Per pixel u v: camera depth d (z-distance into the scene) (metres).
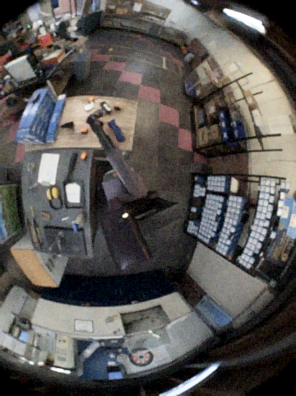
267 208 0.650
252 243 0.785
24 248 0.703
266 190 0.664
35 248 0.708
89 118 0.534
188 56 1.121
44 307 0.584
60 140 0.697
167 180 1.992
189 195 2.233
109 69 1.072
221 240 1.305
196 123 1.791
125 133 0.885
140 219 0.596
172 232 2.264
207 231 1.622
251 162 1.243
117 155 0.641
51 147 0.678
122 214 0.283
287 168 0.494
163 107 1.680
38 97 0.284
